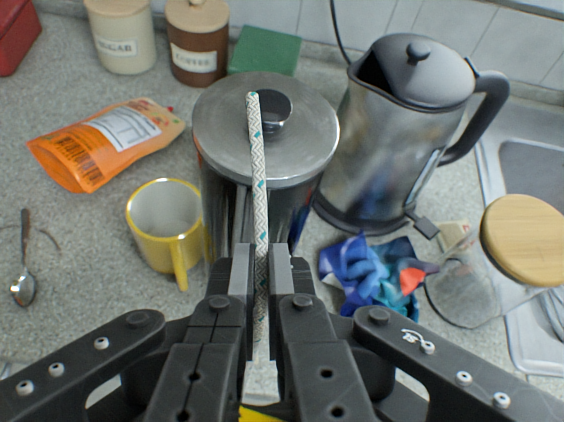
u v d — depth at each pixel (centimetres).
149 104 63.7
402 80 41.4
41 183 55.6
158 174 58.9
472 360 8.8
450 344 9.3
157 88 67.8
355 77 45.2
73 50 69.9
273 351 12.0
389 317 10.0
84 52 70.0
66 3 72.4
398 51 43.5
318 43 75.1
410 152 45.0
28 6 65.9
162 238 43.3
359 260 54.1
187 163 60.7
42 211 53.4
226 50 66.5
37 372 8.1
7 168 56.0
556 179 79.7
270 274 12.3
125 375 9.7
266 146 28.3
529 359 51.6
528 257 40.6
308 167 27.8
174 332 10.3
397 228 58.3
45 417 7.5
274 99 28.5
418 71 42.1
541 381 50.5
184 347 8.3
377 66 50.5
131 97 65.9
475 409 7.9
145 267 51.3
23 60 67.2
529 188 82.4
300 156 28.3
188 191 48.2
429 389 8.7
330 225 58.4
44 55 68.4
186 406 6.9
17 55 65.1
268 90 29.0
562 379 51.0
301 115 30.3
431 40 45.9
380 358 9.8
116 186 56.9
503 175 80.2
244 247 14.1
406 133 43.1
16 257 49.7
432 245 59.0
